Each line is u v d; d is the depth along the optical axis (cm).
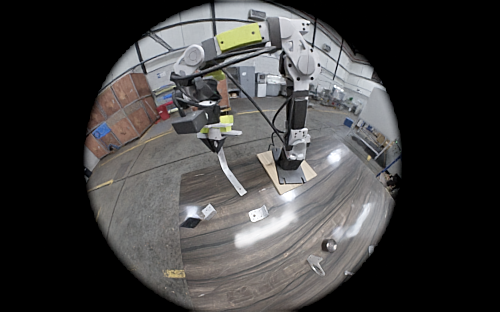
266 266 16.0
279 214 26.7
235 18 166.1
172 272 40.3
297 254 17.1
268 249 19.5
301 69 11.5
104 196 74.9
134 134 219.4
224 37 8.7
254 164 42.0
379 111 82.9
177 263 48.2
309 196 29.6
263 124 224.4
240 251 19.5
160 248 54.5
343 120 319.3
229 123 22.5
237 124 227.3
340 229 18.5
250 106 343.7
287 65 12.1
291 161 31.9
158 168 134.2
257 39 8.9
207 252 18.9
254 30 7.6
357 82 418.8
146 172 127.4
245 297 9.8
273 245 20.2
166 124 287.8
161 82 289.9
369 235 11.8
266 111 298.1
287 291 9.8
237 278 13.9
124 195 89.0
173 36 155.9
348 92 576.3
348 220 19.5
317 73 11.6
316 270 12.1
